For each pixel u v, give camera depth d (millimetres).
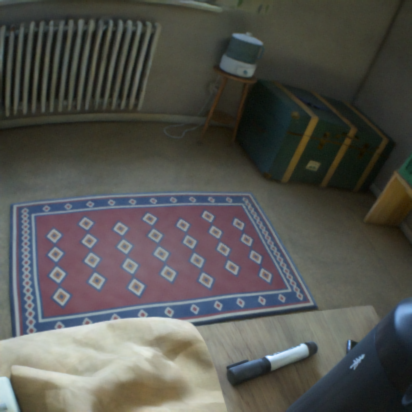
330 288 1693
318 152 1945
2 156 1707
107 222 1577
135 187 1755
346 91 2219
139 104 1906
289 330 535
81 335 452
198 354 469
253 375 464
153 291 1435
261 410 458
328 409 354
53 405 330
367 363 301
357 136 1864
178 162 1956
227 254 1633
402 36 1615
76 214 1565
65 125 1970
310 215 1979
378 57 1907
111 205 1641
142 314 1370
